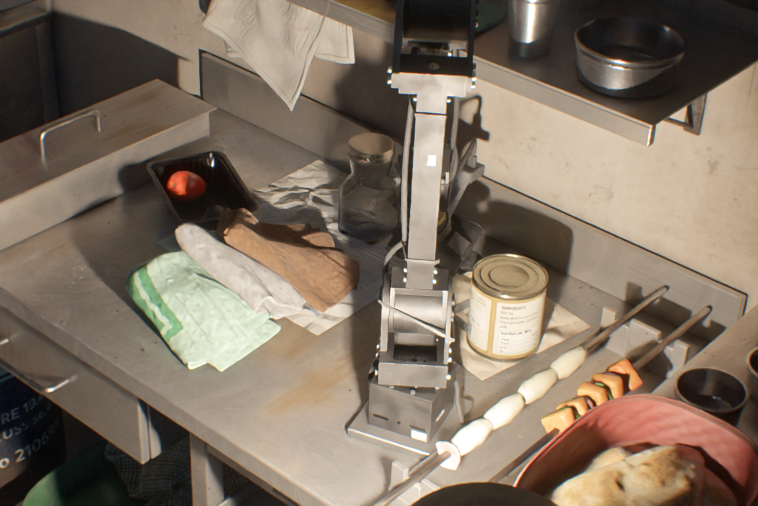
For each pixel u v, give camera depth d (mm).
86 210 2216
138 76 2673
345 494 1700
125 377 1890
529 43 1671
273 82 2138
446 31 1506
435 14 1496
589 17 1789
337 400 1847
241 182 2207
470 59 1474
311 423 1807
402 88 1484
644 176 1967
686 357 1870
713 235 1928
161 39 2580
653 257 1994
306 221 2210
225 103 2499
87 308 1998
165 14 2543
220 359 1893
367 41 2227
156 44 2596
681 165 1918
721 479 1590
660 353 1893
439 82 1475
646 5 1827
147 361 1902
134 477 2541
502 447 1775
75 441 2998
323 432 1793
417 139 1534
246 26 2130
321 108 2336
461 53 1698
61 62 2829
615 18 1668
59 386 2010
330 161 2372
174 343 1915
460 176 2013
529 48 1675
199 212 2220
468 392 1871
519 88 1657
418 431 1760
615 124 1584
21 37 2743
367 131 2282
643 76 1581
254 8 2108
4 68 2741
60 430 2705
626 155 1974
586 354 1847
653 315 2032
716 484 1568
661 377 1906
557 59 1683
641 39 1674
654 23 1659
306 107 2358
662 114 1574
